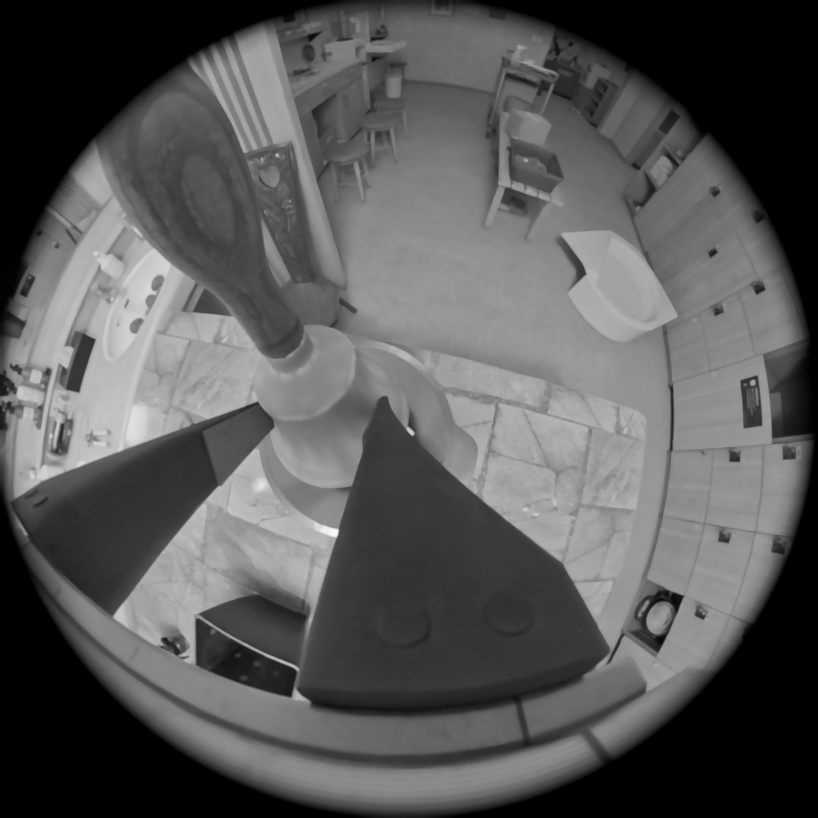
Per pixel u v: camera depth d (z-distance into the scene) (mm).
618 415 462
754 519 450
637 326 1133
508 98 1254
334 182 1309
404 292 1353
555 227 1494
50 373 414
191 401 453
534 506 431
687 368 1109
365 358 146
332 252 1037
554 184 939
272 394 86
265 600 378
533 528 424
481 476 440
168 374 462
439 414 269
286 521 420
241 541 409
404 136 1687
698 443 953
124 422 513
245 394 457
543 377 1287
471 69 1712
